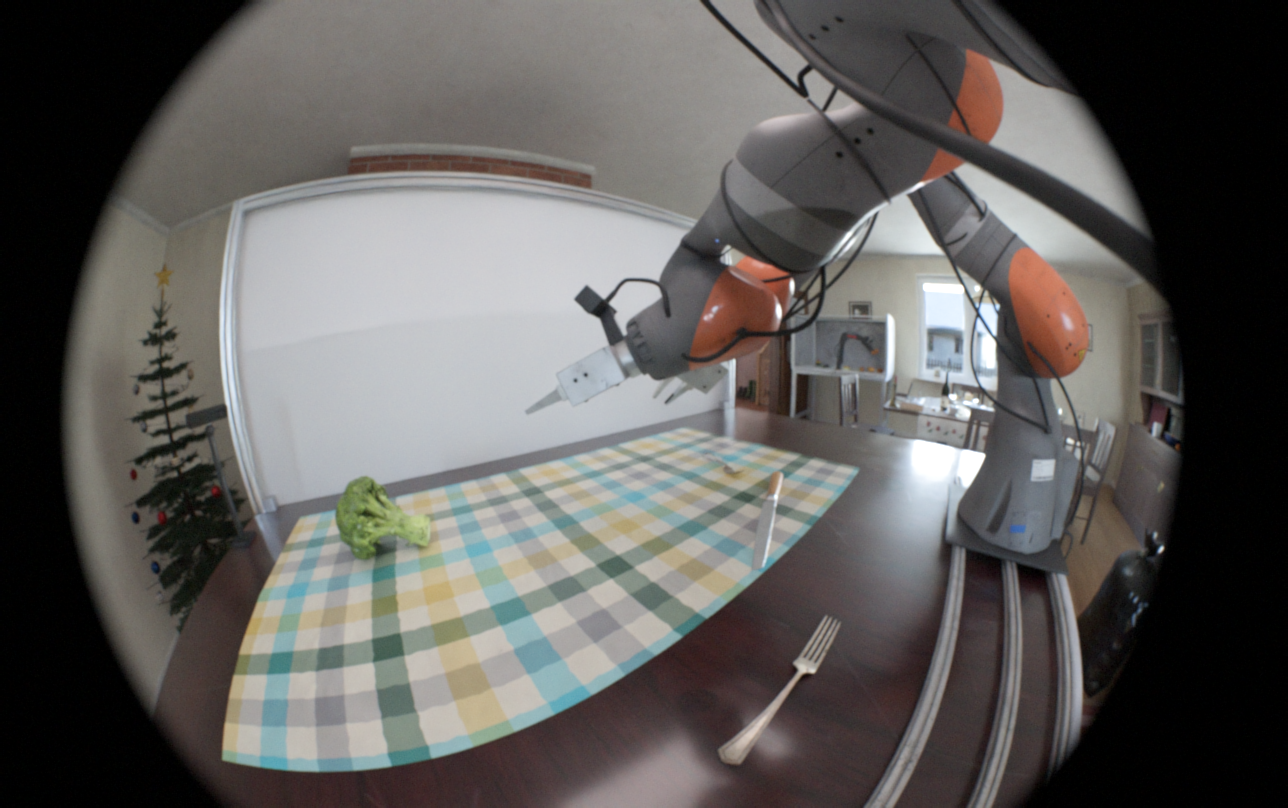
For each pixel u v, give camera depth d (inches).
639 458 35.58
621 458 35.86
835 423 169.32
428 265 28.31
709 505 24.20
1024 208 27.74
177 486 16.37
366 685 7.60
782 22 2.17
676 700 8.97
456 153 52.02
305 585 12.07
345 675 7.61
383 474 28.83
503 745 6.78
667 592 15.23
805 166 6.80
